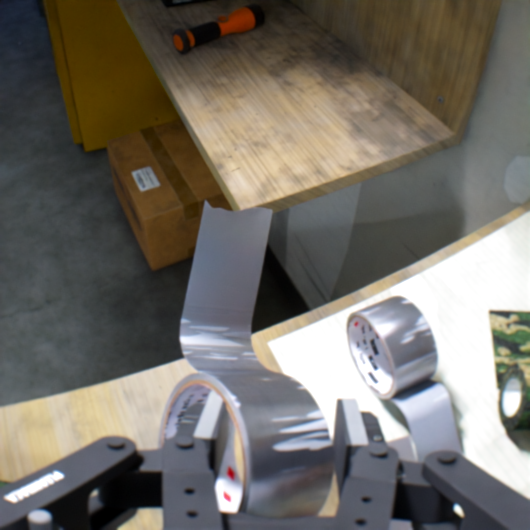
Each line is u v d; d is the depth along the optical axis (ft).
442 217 2.214
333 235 3.312
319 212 3.451
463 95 1.880
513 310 1.165
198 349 0.602
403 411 0.871
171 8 2.995
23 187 5.624
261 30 2.745
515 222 1.449
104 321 4.165
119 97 5.917
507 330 1.115
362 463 0.341
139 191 4.574
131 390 1.034
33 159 6.059
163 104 6.222
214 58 2.485
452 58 1.902
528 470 0.772
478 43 1.753
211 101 2.169
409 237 2.491
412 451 0.812
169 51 2.546
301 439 0.453
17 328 4.021
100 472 0.317
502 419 0.888
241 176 1.771
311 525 0.261
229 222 0.674
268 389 0.509
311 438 0.459
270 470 0.413
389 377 1.024
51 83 7.575
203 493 0.282
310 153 1.874
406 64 2.185
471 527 0.247
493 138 1.840
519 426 0.811
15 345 3.865
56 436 0.914
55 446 0.892
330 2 2.676
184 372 1.082
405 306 1.000
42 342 3.923
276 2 3.069
